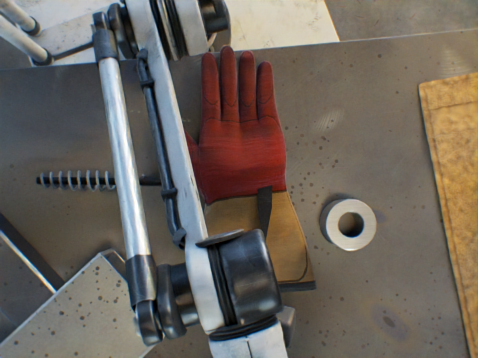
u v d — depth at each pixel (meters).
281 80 0.847
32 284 0.776
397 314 0.835
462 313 0.831
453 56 0.849
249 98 0.825
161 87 0.502
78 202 0.840
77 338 0.754
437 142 0.840
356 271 0.837
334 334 0.834
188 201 0.440
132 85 0.846
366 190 0.842
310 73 0.848
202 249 0.413
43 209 0.839
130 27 0.547
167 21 0.534
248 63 0.829
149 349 0.755
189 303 0.405
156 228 0.839
